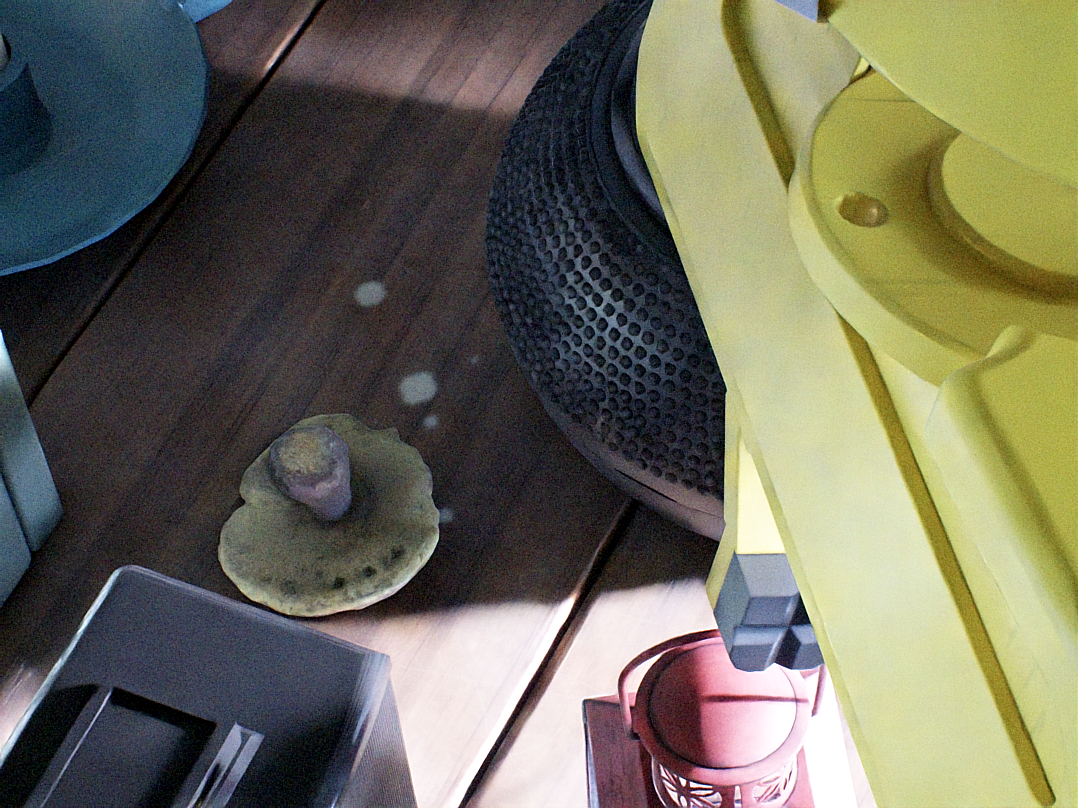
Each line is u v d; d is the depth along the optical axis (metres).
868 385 0.371
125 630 0.613
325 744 0.594
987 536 0.314
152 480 0.739
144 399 0.755
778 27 0.406
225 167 0.800
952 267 0.348
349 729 0.597
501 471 0.734
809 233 0.352
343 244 0.781
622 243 0.649
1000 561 0.311
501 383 0.751
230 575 0.706
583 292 0.655
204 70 0.797
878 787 0.367
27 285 0.780
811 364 0.388
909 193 0.357
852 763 0.679
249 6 0.836
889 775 0.363
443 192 0.790
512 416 0.744
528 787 0.681
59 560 0.727
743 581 0.439
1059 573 0.303
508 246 0.679
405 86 0.814
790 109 0.402
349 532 0.708
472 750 0.688
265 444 0.744
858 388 0.373
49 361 0.764
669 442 0.649
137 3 0.820
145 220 0.791
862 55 0.313
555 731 0.689
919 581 0.355
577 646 0.703
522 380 0.751
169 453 0.744
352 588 0.697
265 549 0.708
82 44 0.824
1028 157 0.304
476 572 0.717
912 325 0.340
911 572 0.357
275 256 0.780
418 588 0.715
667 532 0.720
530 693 0.704
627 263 0.647
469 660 0.702
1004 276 0.349
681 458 0.650
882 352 0.372
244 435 0.746
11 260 0.769
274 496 0.717
